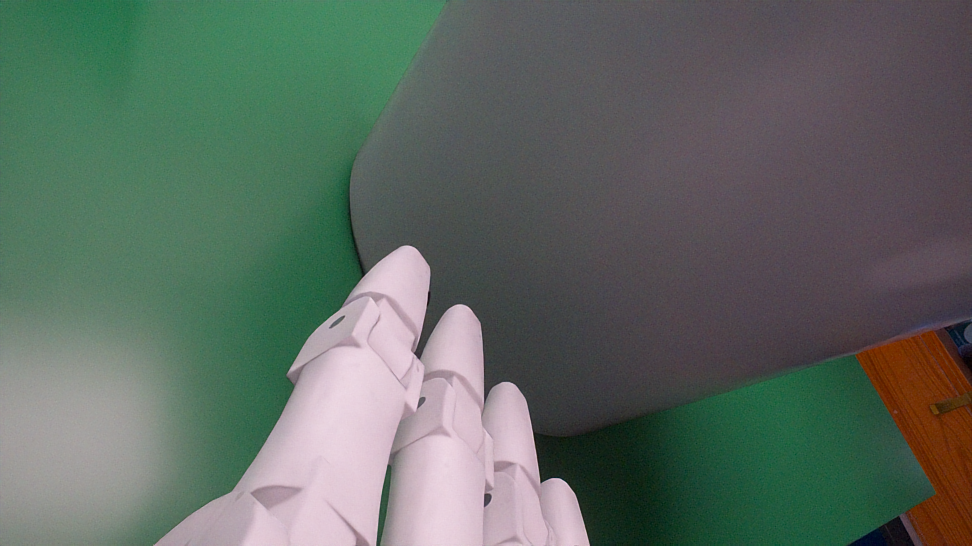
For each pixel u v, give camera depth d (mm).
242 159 232
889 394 1535
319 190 253
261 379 186
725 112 125
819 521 422
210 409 169
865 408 705
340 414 54
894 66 105
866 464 581
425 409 82
